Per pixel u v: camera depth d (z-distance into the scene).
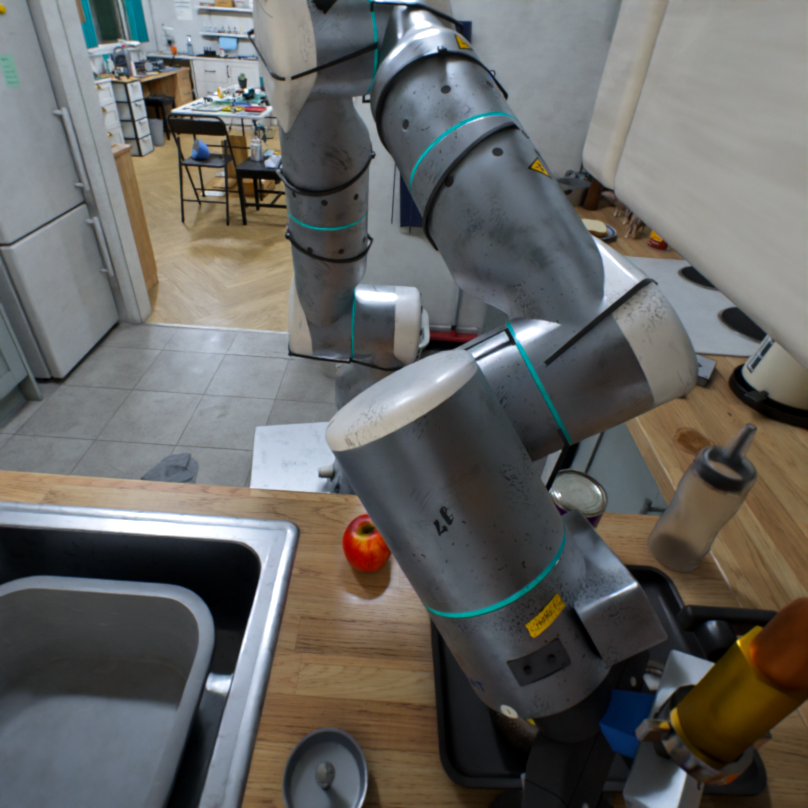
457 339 2.669
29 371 2.137
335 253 0.635
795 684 0.133
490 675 0.270
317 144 0.527
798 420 0.918
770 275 0.074
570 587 0.266
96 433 2.078
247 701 0.513
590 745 0.297
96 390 2.302
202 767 0.604
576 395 0.316
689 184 0.096
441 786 0.467
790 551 0.701
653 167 0.110
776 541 0.713
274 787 0.460
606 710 0.293
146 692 0.663
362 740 0.493
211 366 2.500
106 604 0.650
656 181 0.108
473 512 0.248
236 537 0.669
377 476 0.253
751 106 0.080
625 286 0.317
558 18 1.915
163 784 0.488
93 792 0.577
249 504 0.717
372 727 0.502
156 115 6.520
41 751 0.606
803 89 0.070
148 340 2.658
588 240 0.344
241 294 3.130
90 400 2.244
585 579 0.278
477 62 0.404
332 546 0.668
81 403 2.224
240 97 4.476
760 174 0.077
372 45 0.456
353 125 0.535
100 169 2.309
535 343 0.327
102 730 0.626
